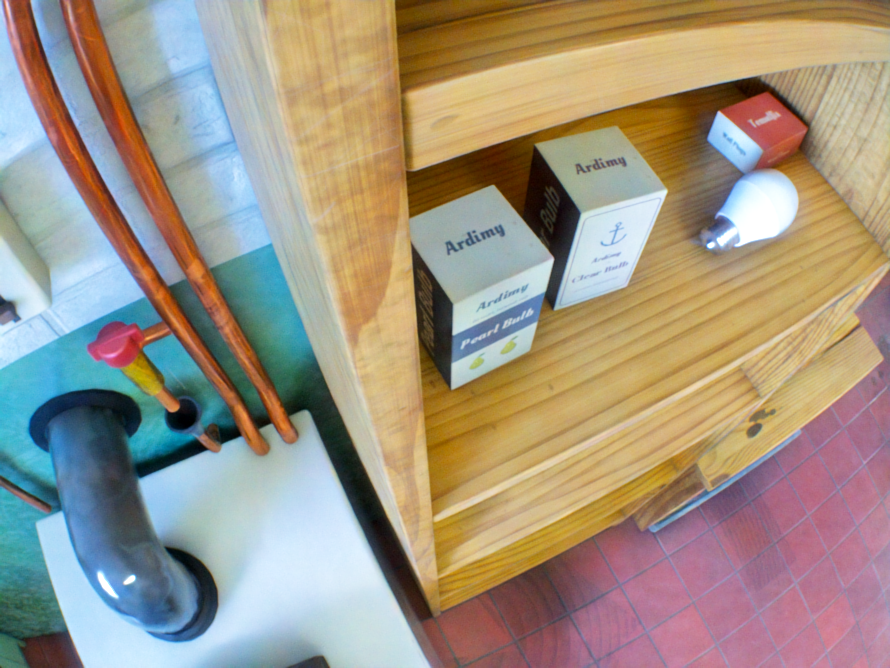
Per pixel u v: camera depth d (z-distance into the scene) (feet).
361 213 0.373
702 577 4.767
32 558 2.798
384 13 0.259
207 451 2.463
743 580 4.722
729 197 1.537
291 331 2.225
